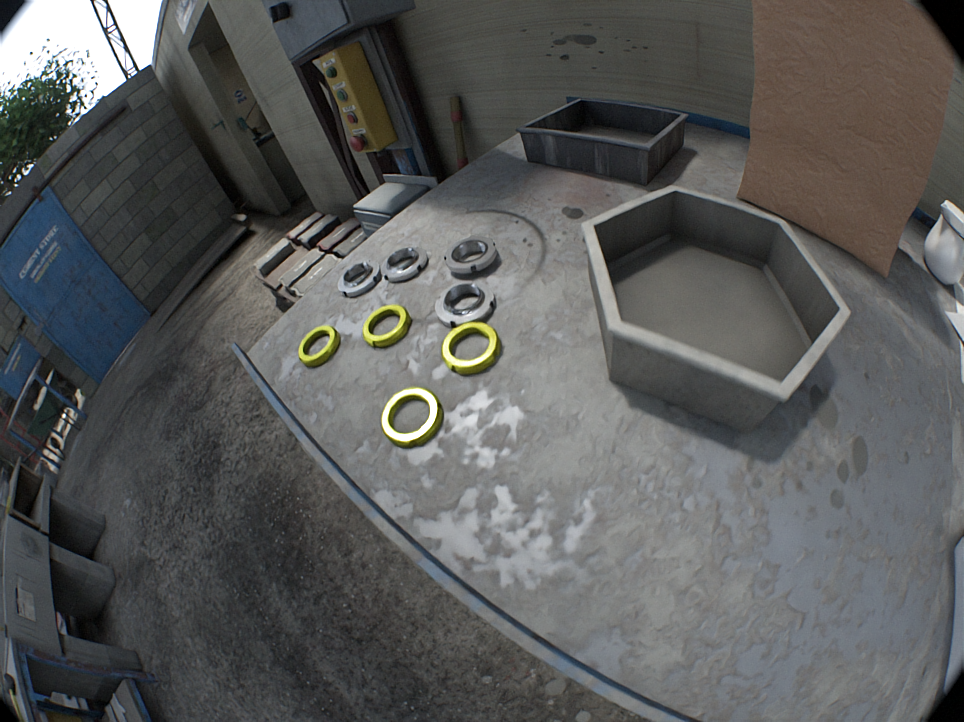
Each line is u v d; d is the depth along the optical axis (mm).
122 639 824
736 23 318
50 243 1530
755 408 184
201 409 1632
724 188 386
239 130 2245
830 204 249
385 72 552
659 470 218
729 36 354
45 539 690
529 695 651
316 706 690
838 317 167
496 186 498
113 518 1331
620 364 244
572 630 172
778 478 182
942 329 154
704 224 300
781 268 251
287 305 1826
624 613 170
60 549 780
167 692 670
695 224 308
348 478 260
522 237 402
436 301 371
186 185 2634
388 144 652
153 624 892
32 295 1498
